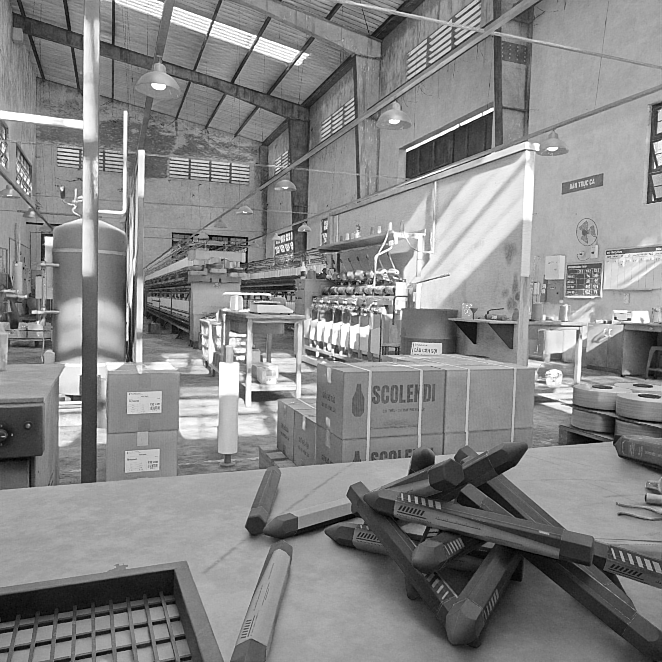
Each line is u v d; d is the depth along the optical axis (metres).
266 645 0.239
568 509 0.440
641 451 0.562
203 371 7.310
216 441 3.819
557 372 5.587
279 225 26.779
